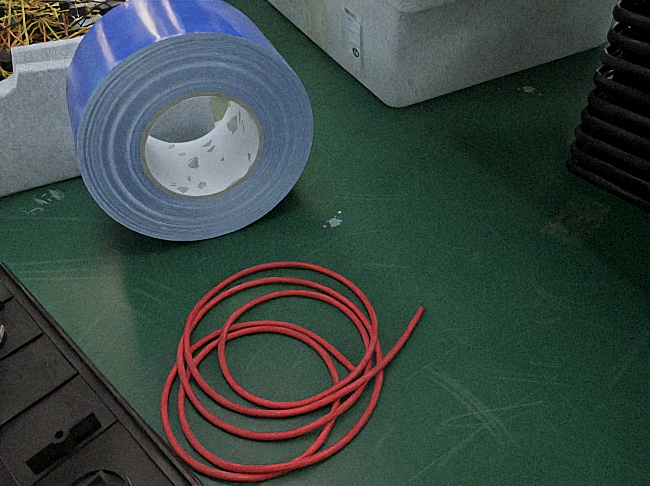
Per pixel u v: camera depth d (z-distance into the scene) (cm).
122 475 21.2
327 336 33.0
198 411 29.9
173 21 31.3
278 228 39.9
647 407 29.0
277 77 33.7
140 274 37.3
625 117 37.1
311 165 45.1
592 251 37.0
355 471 27.3
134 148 33.0
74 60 34.4
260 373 31.4
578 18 53.2
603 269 35.9
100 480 21.4
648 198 40.0
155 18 31.8
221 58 31.7
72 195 43.6
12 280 28.9
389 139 47.2
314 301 35.0
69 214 42.0
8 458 22.2
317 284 35.5
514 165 43.9
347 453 27.9
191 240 38.8
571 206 40.2
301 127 36.6
